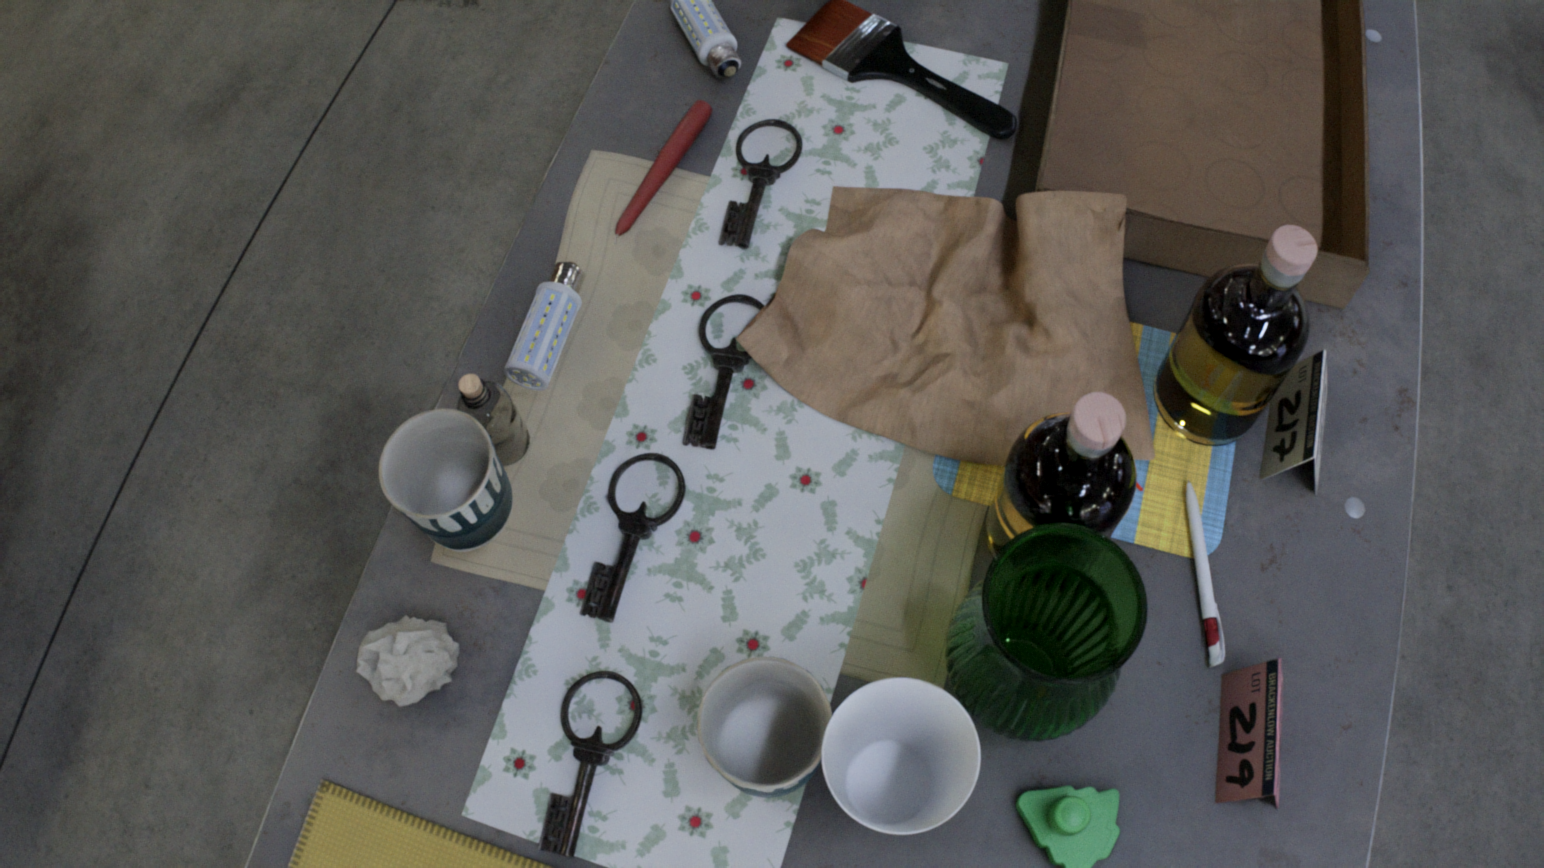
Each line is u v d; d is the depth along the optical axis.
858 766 0.757
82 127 2.052
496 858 0.743
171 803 1.494
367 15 2.106
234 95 2.046
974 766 0.648
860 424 0.858
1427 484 1.587
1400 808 1.397
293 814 0.764
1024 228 0.865
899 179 0.956
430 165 1.932
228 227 1.910
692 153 0.981
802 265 0.888
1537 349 1.668
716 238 0.941
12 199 1.990
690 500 0.846
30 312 1.870
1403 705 1.455
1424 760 1.420
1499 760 1.408
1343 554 0.799
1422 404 1.641
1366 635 0.773
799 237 0.891
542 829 0.747
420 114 1.984
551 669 0.799
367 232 1.881
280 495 1.687
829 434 0.862
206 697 1.559
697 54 1.003
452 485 0.845
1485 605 1.503
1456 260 1.745
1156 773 0.745
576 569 0.829
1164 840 0.726
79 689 1.571
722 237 0.930
